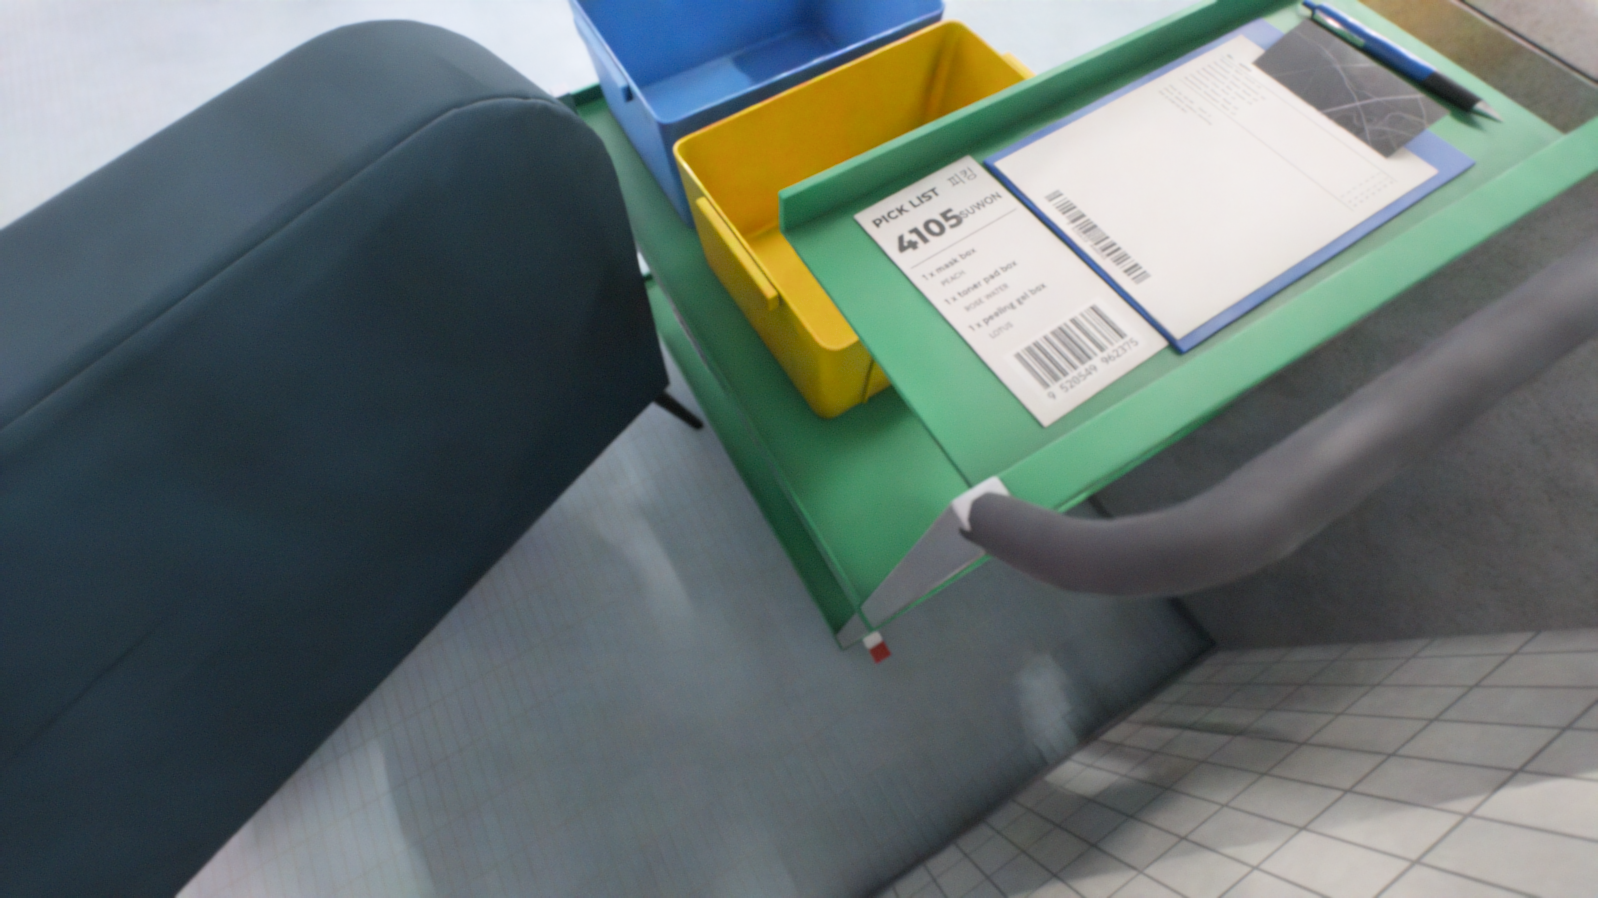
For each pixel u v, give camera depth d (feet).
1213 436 2.724
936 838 3.201
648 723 3.444
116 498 1.200
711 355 2.273
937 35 2.186
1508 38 1.409
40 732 1.412
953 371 0.963
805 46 2.932
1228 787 2.148
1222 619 3.264
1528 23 1.372
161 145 1.193
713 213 1.829
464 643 3.635
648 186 2.614
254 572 1.654
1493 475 1.850
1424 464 2.007
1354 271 0.926
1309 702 2.361
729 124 1.997
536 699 3.505
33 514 1.097
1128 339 0.976
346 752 3.413
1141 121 1.155
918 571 1.077
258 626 1.817
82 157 5.312
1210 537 0.540
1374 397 0.597
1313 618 2.719
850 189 1.078
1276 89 1.183
